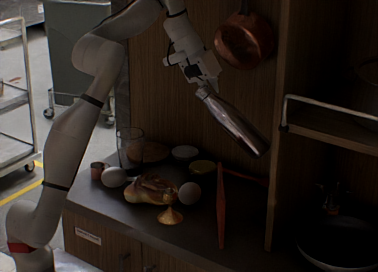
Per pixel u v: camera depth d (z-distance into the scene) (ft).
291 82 5.061
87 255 6.633
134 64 7.356
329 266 5.245
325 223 5.894
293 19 4.802
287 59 4.895
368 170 6.033
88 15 13.785
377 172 5.986
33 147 12.654
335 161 6.207
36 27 21.829
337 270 5.240
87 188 6.569
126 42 7.281
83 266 6.043
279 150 5.213
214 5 6.378
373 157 5.956
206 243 5.740
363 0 5.486
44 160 4.913
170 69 6.995
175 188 6.361
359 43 5.644
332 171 6.266
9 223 4.937
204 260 5.560
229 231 5.908
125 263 6.316
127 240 6.172
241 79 6.504
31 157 12.540
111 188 6.573
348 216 5.874
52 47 14.412
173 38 5.775
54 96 14.984
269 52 6.092
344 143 4.823
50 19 14.096
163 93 7.176
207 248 5.673
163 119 7.314
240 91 6.563
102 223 6.195
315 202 6.227
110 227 6.145
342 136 4.848
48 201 4.868
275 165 5.264
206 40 6.584
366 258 5.527
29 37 20.842
